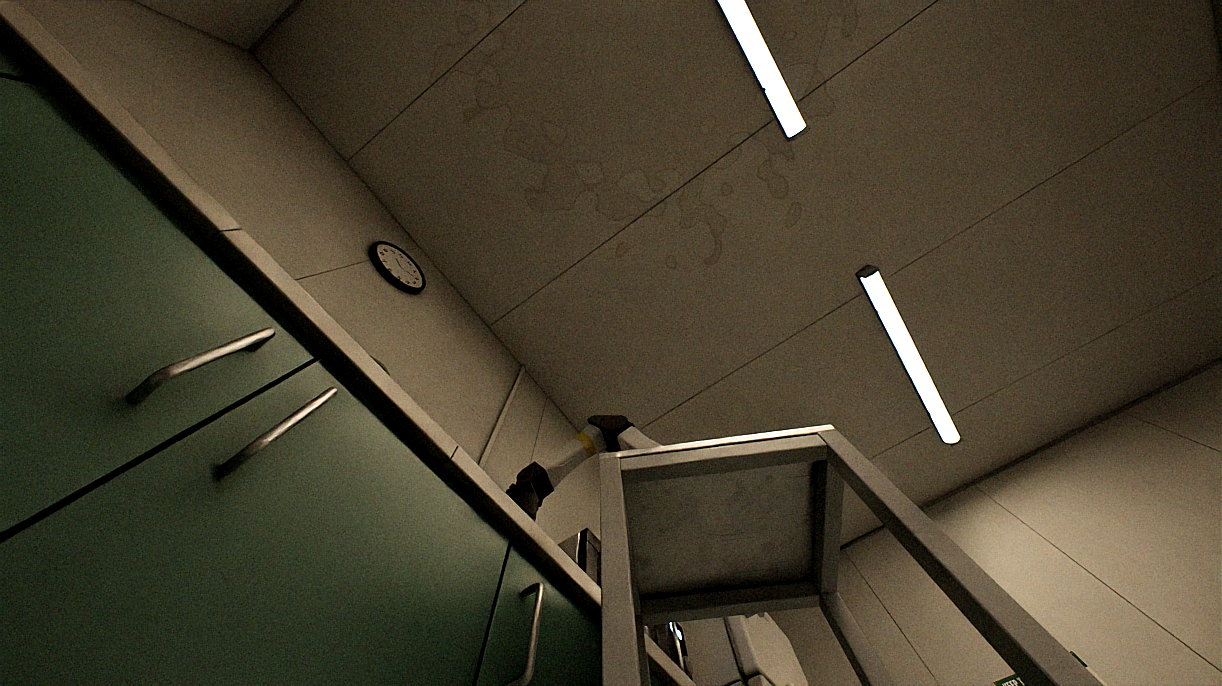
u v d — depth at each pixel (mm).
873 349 2536
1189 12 1971
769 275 2372
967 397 2657
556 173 2173
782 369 2573
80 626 247
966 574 379
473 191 2198
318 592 364
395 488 500
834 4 1941
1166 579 2007
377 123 2083
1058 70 2045
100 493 286
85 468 287
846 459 549
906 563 2720
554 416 2494
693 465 595
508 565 588
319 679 329
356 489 455
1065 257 2360
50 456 277
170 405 352
